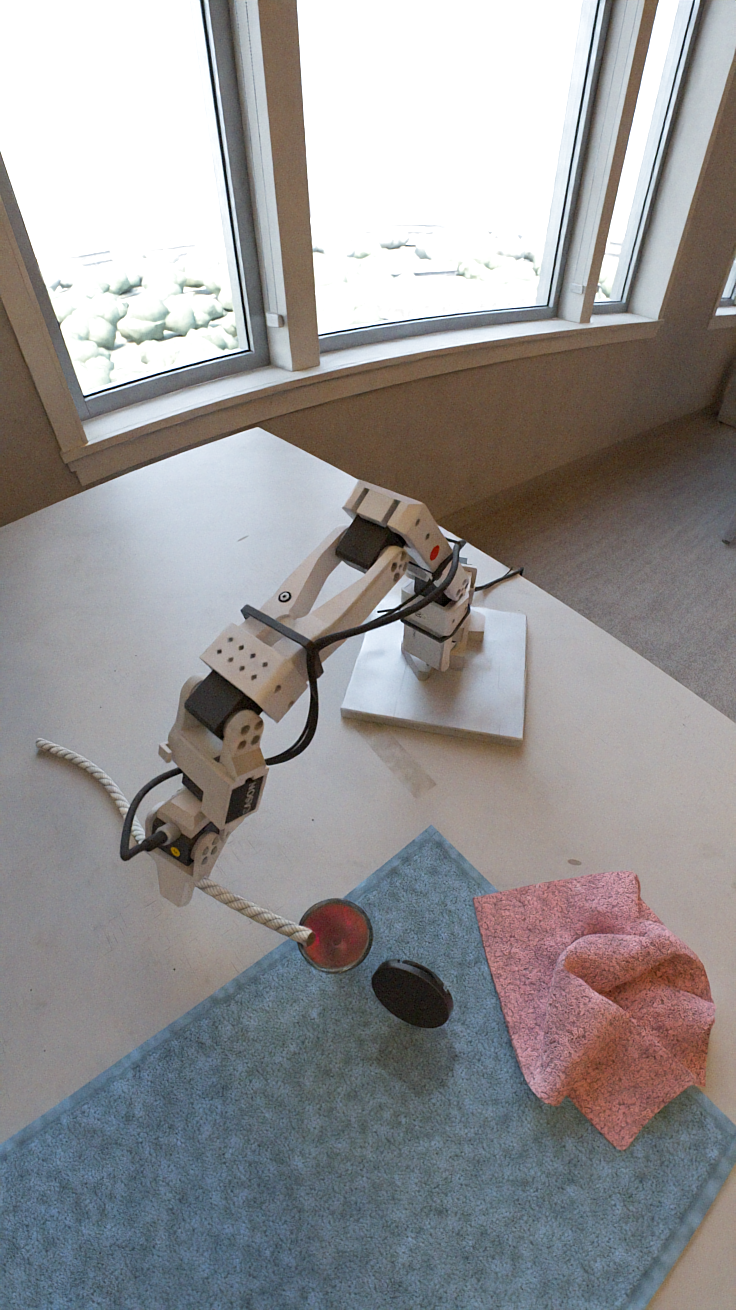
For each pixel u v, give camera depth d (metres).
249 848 0.399
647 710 0.488
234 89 0.818
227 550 0.684
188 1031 0.300
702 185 1.729
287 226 0.998
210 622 0.584
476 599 0.606
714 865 0.375
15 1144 0.245
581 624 0.576
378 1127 0.263
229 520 0.740
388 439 1.605
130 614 0.598
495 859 0.391
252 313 1.198
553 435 2.228
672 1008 0.275
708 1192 0.227
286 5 0.688
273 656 0.259
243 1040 0.298
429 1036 0.300
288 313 1.150
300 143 0.885
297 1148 0.255
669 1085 0.254
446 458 1.851
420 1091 0.277
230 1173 0.244
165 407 1.117
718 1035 0.289
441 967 0.332
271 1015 0.309
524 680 0.498
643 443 2.961
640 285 2.117
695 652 1.666
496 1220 0.227
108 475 1.075
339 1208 0.233
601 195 1.514
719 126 1.548
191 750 0.269
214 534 0.714
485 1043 0.296
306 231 1.031
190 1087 0.276
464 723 0.464
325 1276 0.210
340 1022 0.307
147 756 0.459
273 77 0.767
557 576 1.953
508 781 0.439
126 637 0.570
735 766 0.439
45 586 0.646
